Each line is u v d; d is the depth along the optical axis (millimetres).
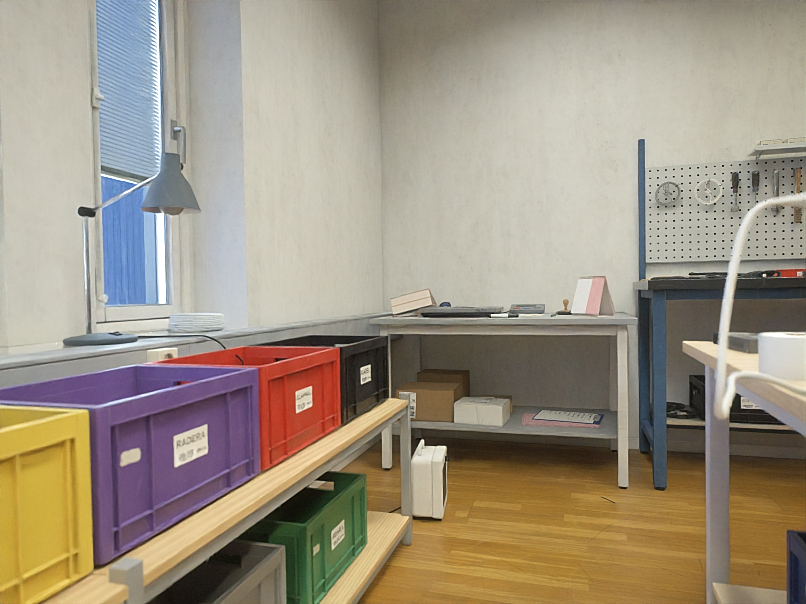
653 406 2426
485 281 3270
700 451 2957
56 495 702
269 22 2182
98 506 756
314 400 1399
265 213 2141
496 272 3250
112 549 774
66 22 1529
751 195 2840
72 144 1544
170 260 1987
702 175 2901
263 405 1152
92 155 1659
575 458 2901
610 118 3052
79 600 685
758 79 2847
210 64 2033
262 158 2124
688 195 2922
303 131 2448
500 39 3209
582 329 2482
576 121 3103
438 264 3347
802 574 1056
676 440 2997
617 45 3033
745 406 2507
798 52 2795
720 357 552
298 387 1318
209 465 995
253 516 1011
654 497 2343
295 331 2108
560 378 3163
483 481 2574
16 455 644
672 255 2951
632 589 1630
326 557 1455
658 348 2406
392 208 3420
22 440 651
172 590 1306
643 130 3007
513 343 3233
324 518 1426
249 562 1247
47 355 1148
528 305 3068
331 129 2731
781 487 2436
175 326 1778
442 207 3331
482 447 3133
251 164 2051
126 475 812
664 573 1719
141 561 744
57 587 694
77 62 1562
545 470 2716
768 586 1635
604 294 2609
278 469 1185
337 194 2793
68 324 1526
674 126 2963
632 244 3037
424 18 3333
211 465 1001
